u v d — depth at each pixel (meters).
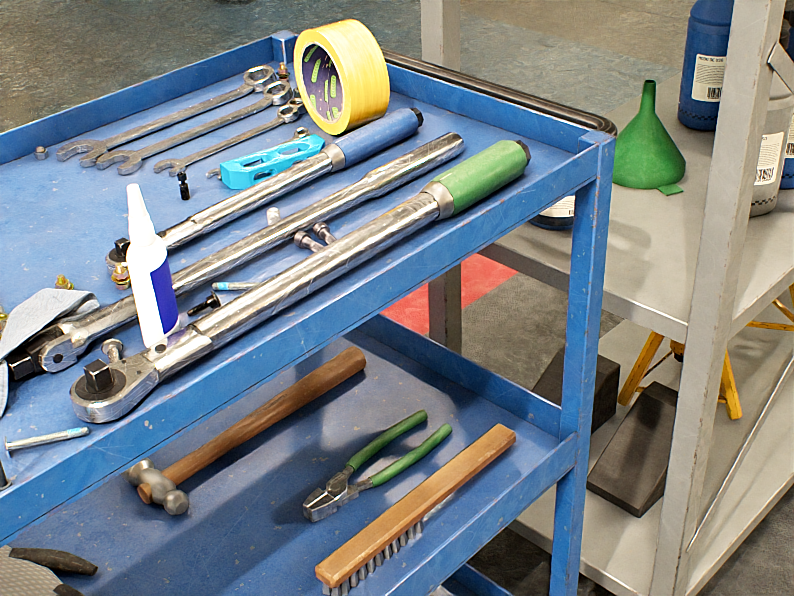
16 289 0.826
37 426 0.686
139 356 0.713
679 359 1.718
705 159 1.495
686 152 1.515
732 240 1.074
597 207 0.974
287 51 1.203
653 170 1.419
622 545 1.499
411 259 0.793
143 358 0.711
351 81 0.981
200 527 1.091
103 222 0.911
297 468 1.161
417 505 1.054
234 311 0.747
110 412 0.679
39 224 0.912
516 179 0.951
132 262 0.710
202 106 1.099
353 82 0.982
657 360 1.855
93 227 0.905
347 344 1.351
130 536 1.084
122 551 1.067
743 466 1.625
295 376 1.299
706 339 1.150
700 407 1.199
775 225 1.334
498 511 1.057
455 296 1.455
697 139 1.550
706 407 1.201
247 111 1.086
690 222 1.348
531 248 1.309
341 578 0.987
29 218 0.922
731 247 1.079
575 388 1.099
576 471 1.159
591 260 1.006
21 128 1.015
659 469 1.547
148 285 0.718
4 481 0.629
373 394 1.264
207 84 1.161
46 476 0.609
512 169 0.923
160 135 1.058
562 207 1.319
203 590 1.021
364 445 1.188
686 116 1.574
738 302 1.194
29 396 0.712
